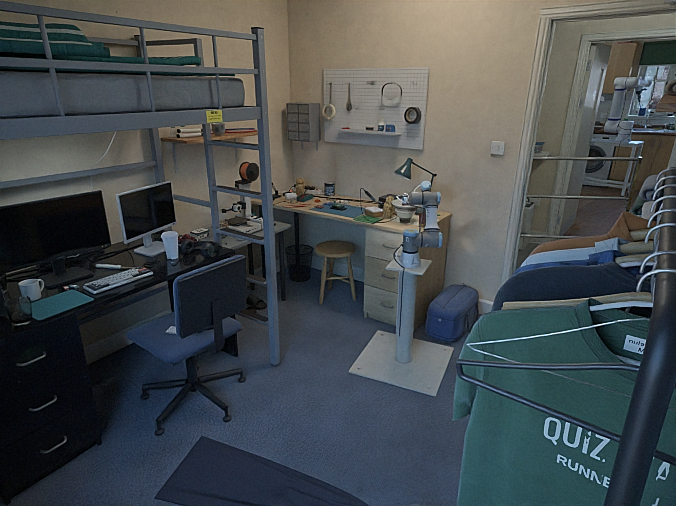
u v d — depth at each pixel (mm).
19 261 2128
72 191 2592
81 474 2084
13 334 1793
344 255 3455
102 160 2695
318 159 3946
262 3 3466
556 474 752
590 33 4267
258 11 3448
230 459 2143
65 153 2523
